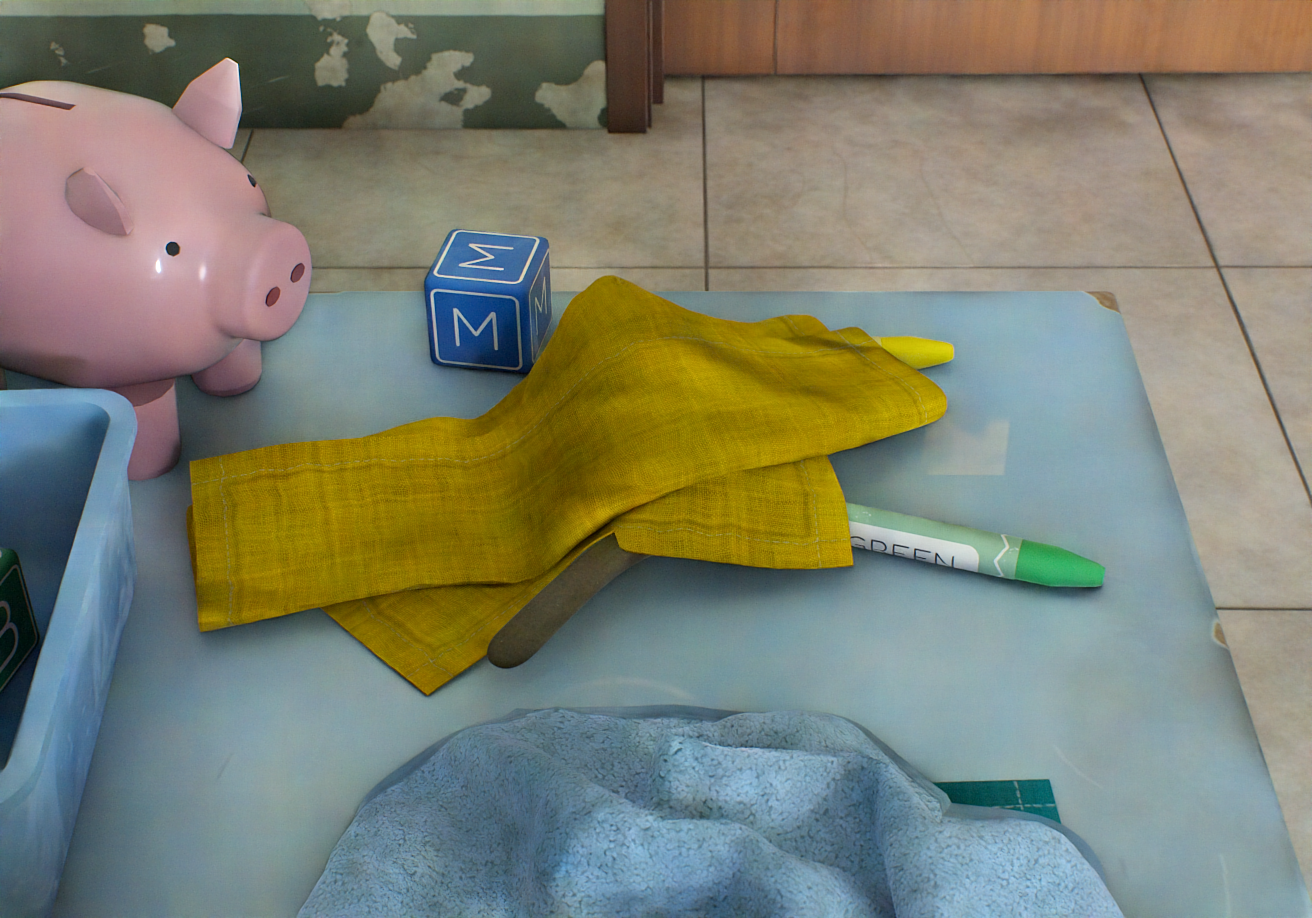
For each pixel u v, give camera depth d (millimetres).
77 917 475
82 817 500
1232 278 1533
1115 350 657
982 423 626
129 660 545
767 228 1602
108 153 565
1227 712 524
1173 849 487
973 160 1686
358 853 472
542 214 1625
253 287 568
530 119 1737
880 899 446
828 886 429
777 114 1757
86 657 498
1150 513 590
